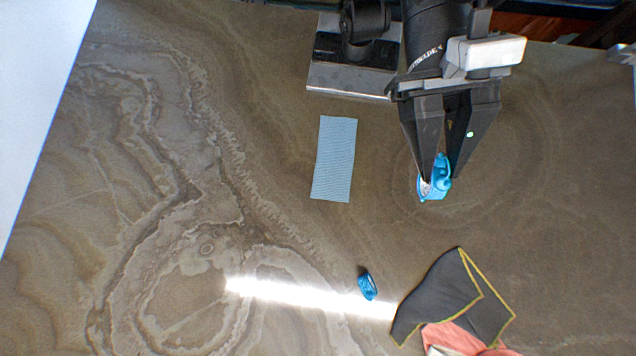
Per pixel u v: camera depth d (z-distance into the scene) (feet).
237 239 1.755
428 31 0.769
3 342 1.648
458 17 0.746
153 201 1.806
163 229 1.771
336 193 1.782
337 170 1.810
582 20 3.819
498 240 1.744
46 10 1.779
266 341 1.640
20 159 1.764
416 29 0.792
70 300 1.691
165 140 1.887
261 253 1.738
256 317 1.666
